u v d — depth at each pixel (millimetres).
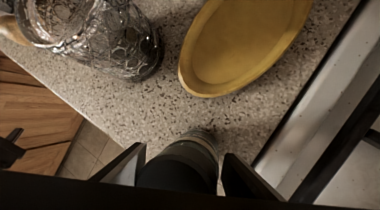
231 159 83
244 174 65
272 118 155
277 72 155
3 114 715
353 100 149
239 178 66
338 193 150
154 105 185
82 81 211
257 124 159
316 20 148
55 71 223
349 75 138
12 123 770
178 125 178
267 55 151
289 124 150
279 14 150
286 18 148
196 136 117
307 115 145
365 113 113
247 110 161
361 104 120
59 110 970
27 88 744
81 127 1324
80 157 1320
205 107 171
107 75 202
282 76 154
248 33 157
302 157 158
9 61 645
